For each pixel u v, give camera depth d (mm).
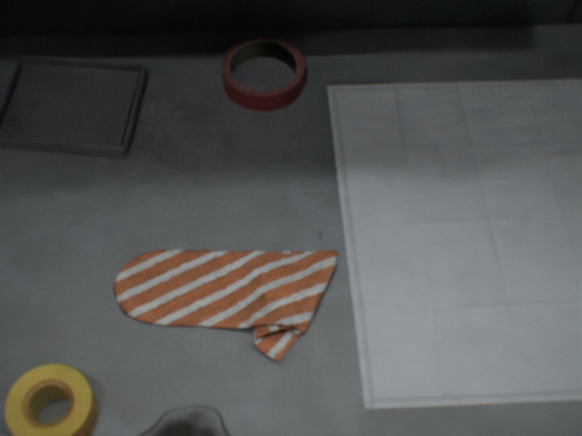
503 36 918
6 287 721
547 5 914
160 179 793
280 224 766
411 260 746
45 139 807
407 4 901
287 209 776
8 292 719
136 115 835
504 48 908
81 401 628
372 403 667
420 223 769
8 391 667
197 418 657
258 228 763
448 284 733
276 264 724
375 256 748
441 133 834
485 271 741
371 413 663
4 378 673
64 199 777
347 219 770
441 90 868
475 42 912
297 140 825
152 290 719
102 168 799
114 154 801
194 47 897
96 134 812
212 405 664
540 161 816
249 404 665
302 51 898
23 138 807
